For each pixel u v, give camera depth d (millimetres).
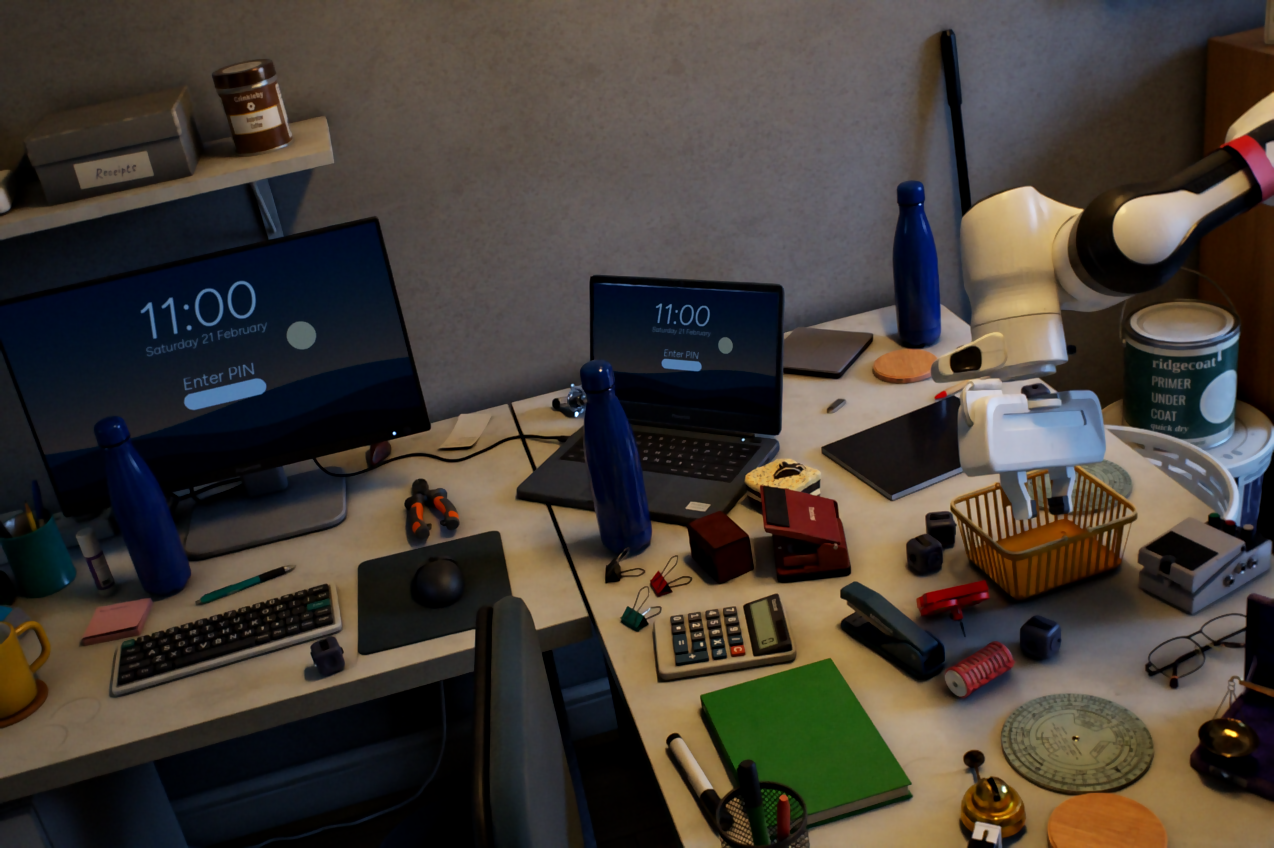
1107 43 2198
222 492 2052
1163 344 2157
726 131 2119
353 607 1737
